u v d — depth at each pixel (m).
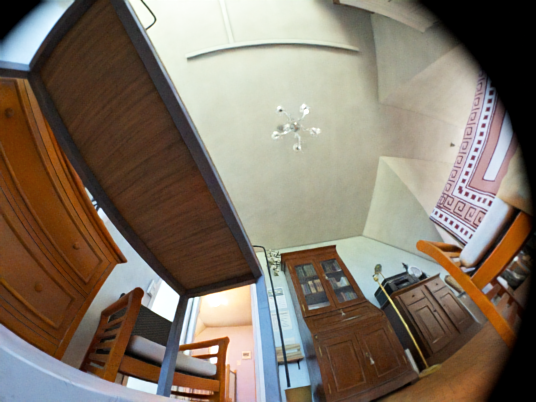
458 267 0.235
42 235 0.290
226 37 1.037
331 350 1.044
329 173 2.057
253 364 3.811
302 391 0.960
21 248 0.221
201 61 1.228
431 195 1.537
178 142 0.335
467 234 0.286
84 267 0.438
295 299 1.811
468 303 0.722
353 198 2.266
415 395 0.329
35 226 0.268
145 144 0.331
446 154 1.410
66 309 0.329
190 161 0.365
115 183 0.387
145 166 0.366
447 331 0.666
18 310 0.182
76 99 0.226
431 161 1.589
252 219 2.567
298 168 2.051
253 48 1.124
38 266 0.267
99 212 0.768
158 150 0.343
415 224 1.762
